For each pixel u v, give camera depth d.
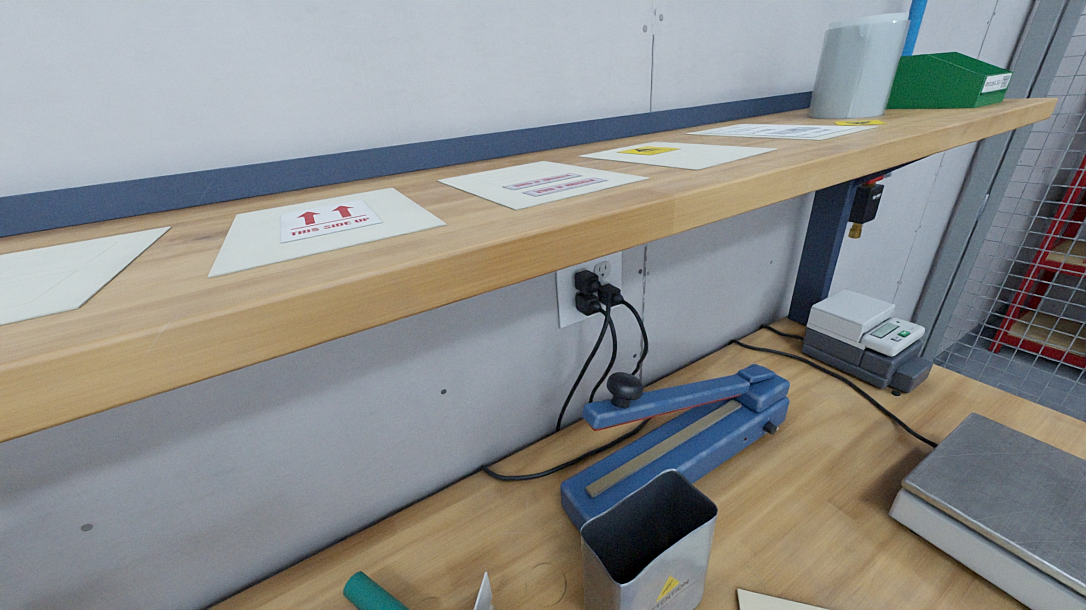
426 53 0.454
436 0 0.441
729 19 0.650
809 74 0.797
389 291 0.202
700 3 0.612
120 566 0.482
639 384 0.512
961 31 1.037
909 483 0.522
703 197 0.293
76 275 0.222
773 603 0.481
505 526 0.602
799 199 0.935
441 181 0.390
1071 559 0.429
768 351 0.918
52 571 0.449
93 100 0.343
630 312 0.779
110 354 0.156
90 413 0.159
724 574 0.521
